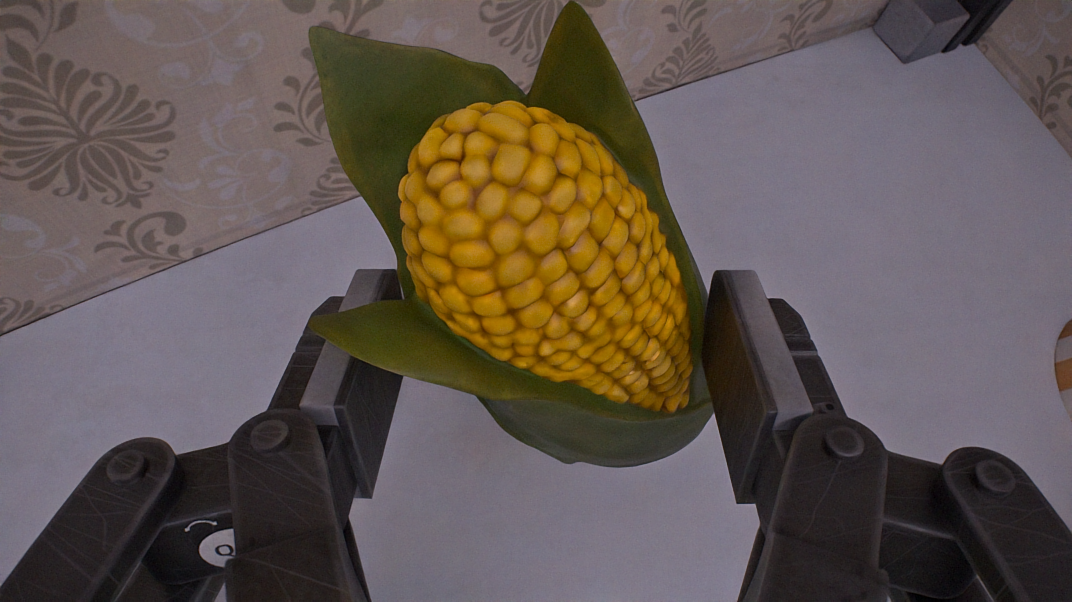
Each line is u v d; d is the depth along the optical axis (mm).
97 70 193
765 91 380
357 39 95
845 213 349
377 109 100
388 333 97
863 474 76
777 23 361
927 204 358
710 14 324
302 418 86
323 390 91
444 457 277
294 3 209
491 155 86
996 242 353
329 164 292
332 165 294
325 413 90
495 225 86
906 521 76
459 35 259
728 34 348
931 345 321
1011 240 355
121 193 244
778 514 72
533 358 102
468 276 90
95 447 263
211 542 82
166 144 235
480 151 86
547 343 99
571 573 263
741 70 385
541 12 269
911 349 319
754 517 278
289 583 61
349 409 91
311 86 246
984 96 401
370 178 104
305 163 284
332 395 91
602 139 100
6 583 65
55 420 266
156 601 84
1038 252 353
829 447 78
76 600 64
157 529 76
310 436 83
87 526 72
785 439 87
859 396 306
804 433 82
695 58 356
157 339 285
